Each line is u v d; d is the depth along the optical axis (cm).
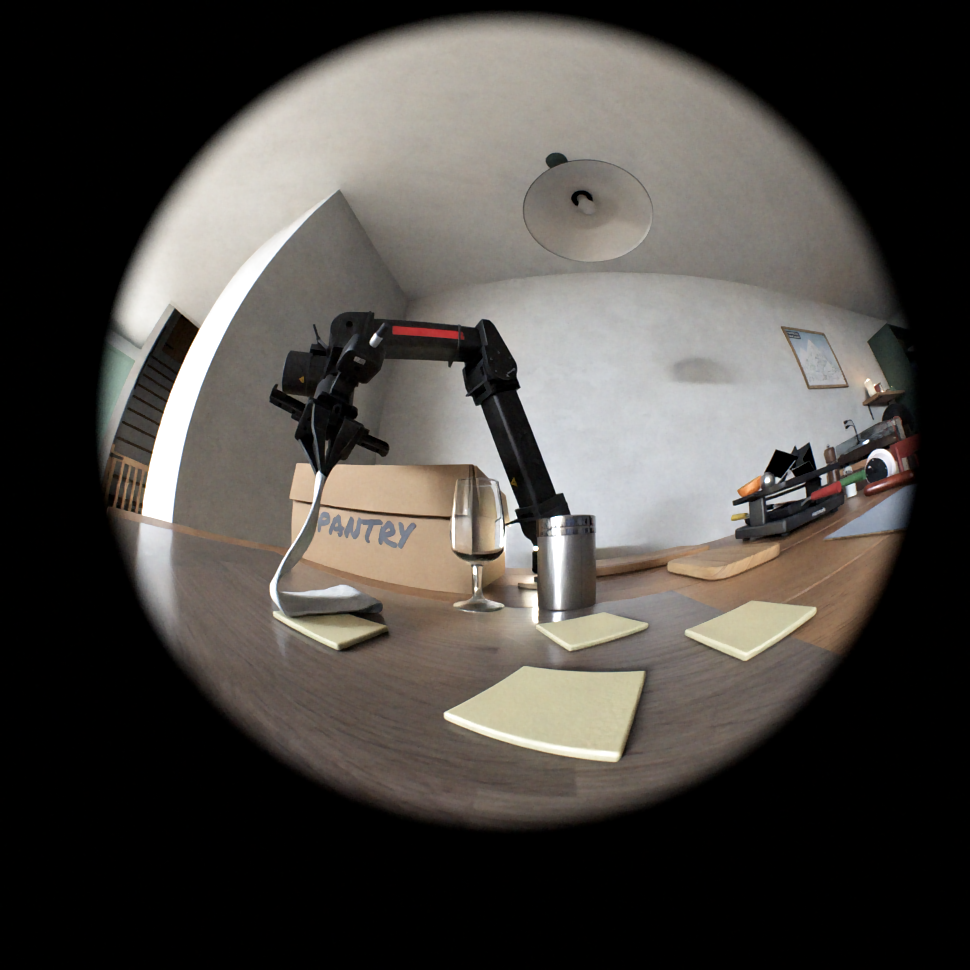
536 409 144.8
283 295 81.4
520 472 45.6
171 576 6.8
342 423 28.0
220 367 54.3
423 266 169.2
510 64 43.2
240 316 60.4
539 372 152.3
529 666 12.2
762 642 6.0
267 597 13.9
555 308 167.4
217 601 8.2
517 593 38.1
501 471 136.5
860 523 11.9
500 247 158.9
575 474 129.3
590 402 140.8
